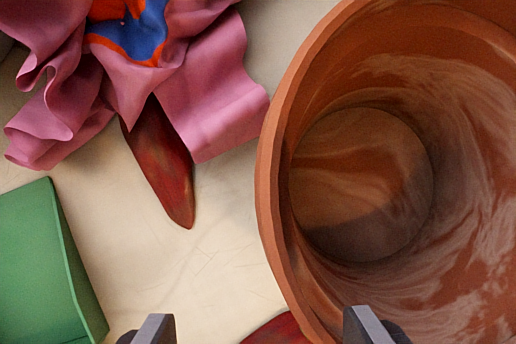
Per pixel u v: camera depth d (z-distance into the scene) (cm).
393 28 17.3
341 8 13.7
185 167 26.9
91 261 27.0
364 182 28.1
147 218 27.4
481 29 17.5
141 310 27.1
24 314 26.1
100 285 26.9
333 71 17.9
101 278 27.0
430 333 18.0
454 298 20.5
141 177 27.5
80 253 26.9
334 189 27.9
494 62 18.7
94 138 27.3
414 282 23.6
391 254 28.1
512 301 17.8
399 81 23.7
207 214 27.7
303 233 26.8
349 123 28.2
